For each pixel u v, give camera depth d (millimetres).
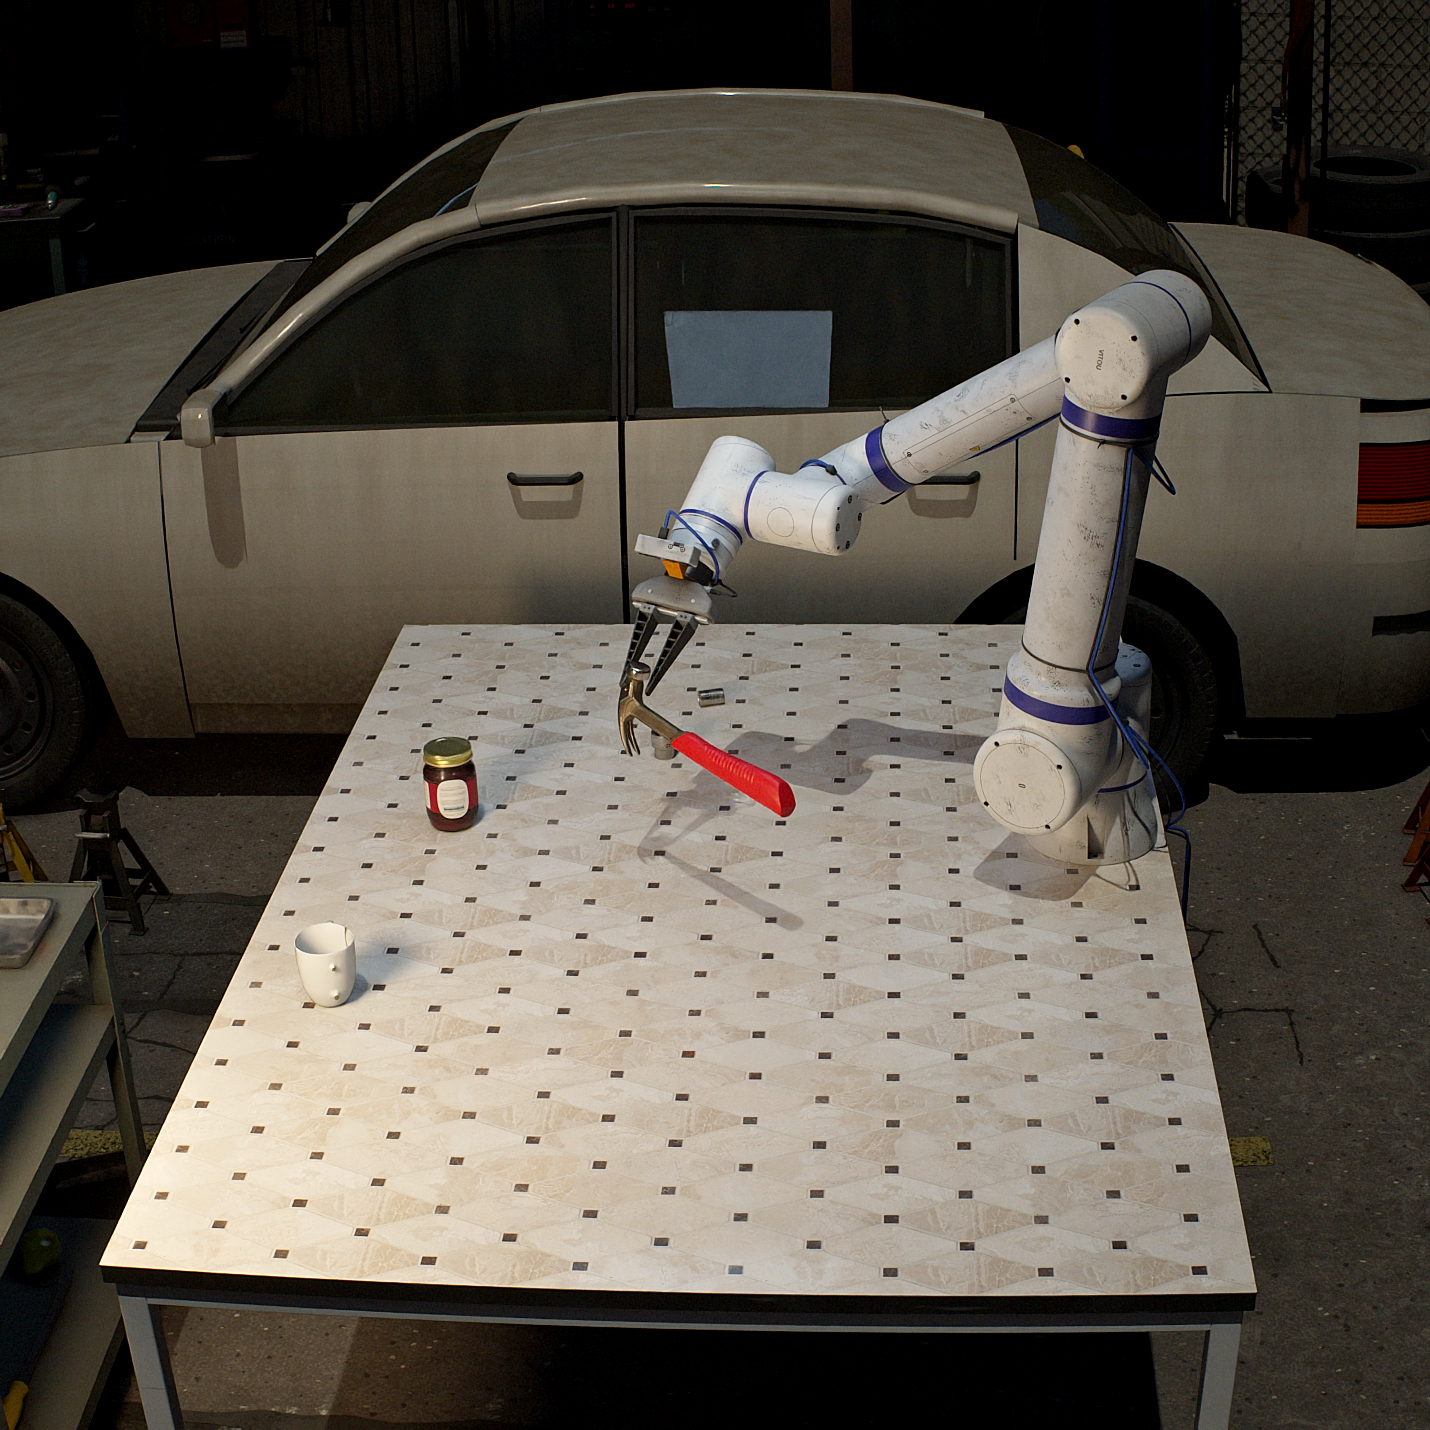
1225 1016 4533
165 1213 2646
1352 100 9286
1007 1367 3606
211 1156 2753
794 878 3358
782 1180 2690
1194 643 5153
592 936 3223
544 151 5411
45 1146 3202
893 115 5728
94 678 5408
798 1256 2557
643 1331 3722
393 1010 3056
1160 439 4970
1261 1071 4348
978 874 3351
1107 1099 2816
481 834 3510
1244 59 9245
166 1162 2741
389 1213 2646
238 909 5047
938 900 3286
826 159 5216
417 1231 2614
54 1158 3226
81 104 8432
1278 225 8713
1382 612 5080
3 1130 3238
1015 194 5170
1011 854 3403
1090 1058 2902
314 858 3452
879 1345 3671
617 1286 2516
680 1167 2720
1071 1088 2842
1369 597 5064
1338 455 4957
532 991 3093
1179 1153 2705
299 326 5091
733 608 5149
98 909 3448
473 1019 3032
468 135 6211
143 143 9001
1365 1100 4239
